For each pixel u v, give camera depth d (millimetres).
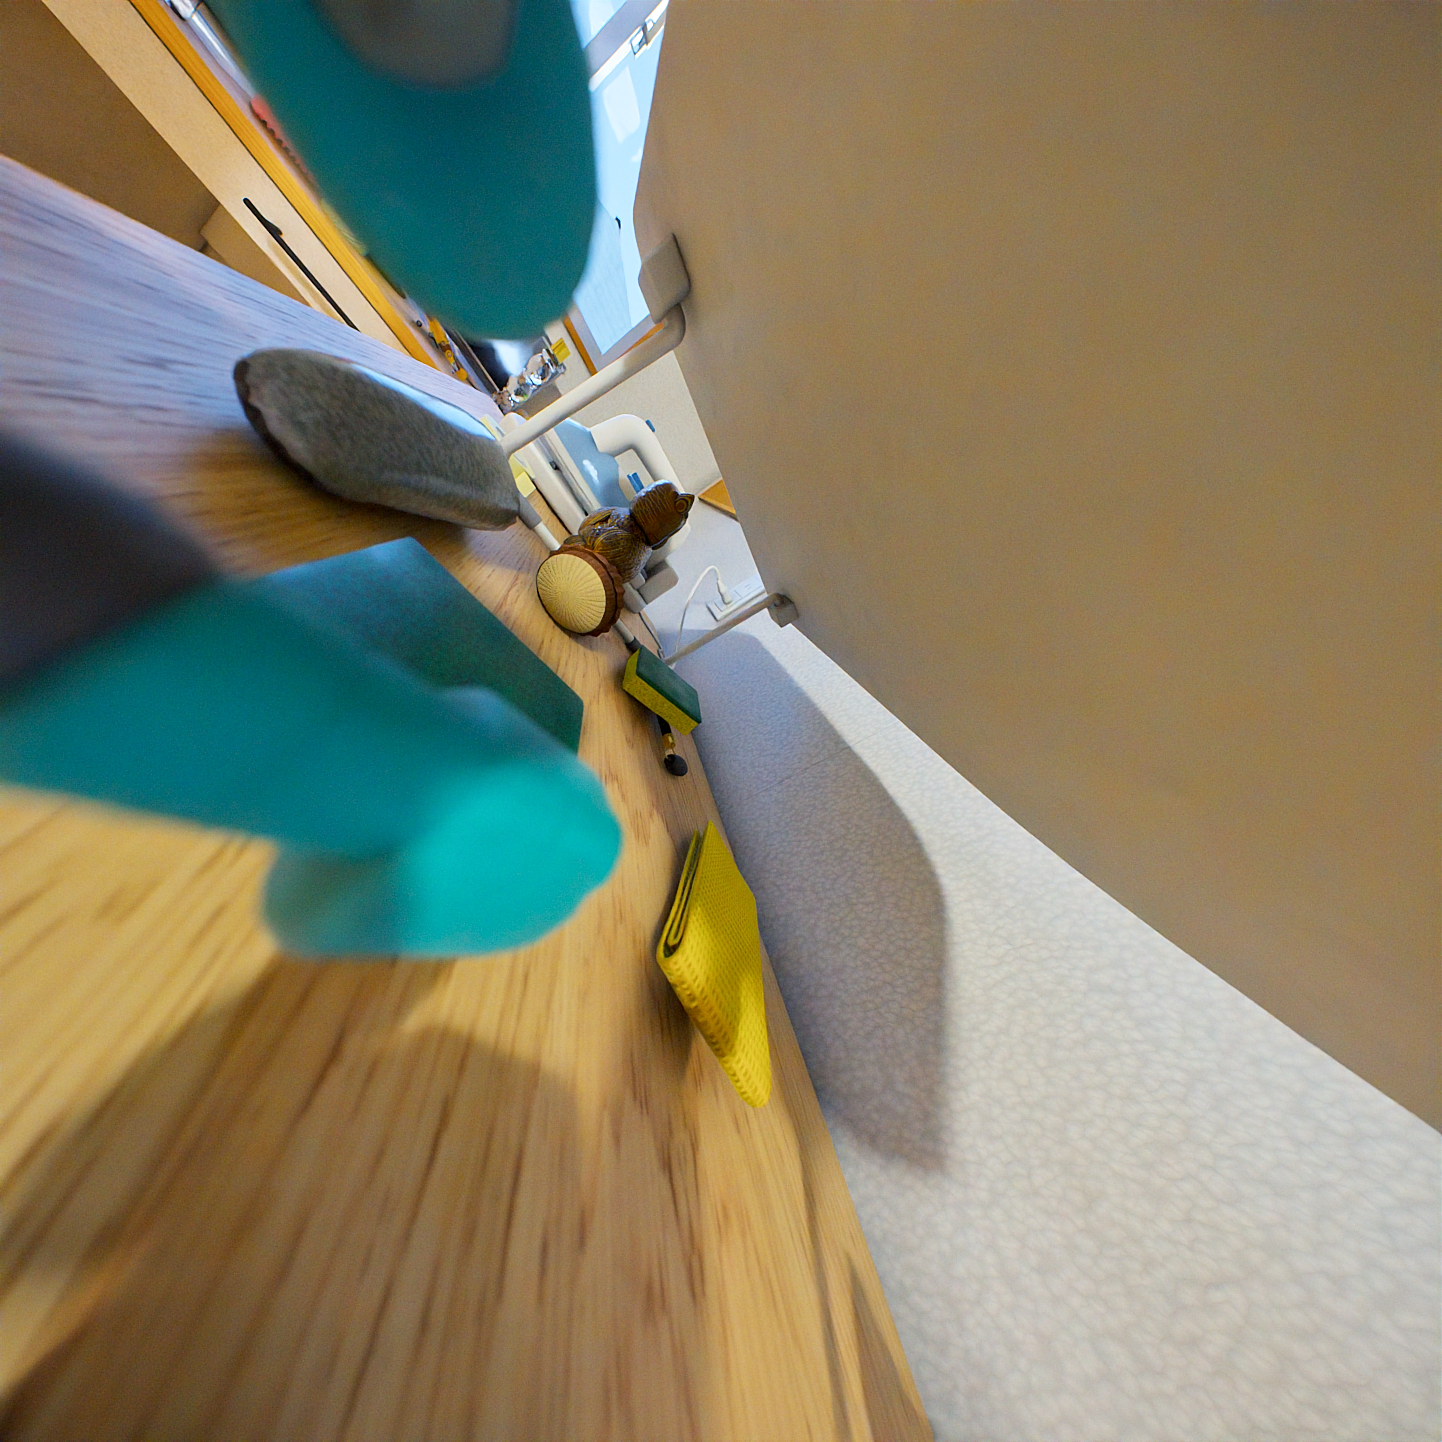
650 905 144
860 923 239
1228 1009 154
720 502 1004
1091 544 80
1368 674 55
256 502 84
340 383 95
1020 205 62
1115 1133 149
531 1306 54
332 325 167
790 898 271
